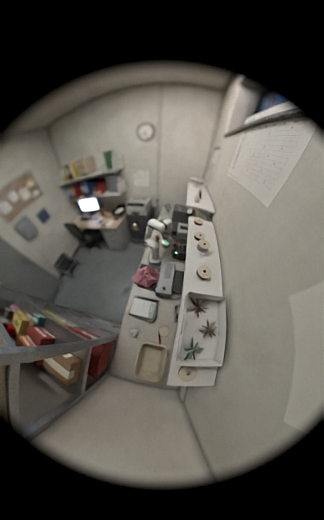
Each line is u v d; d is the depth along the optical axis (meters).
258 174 0.215
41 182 0.760
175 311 0.895
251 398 0.113
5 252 0.528
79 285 1.883
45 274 1.357
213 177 0.770
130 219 1.803
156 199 1.720
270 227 0.215
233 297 0.387
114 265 2.152
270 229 0.216
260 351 0.174
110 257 2.247
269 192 0.191
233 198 0.439
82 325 0.776
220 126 0.391
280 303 0.165
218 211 0.661
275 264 0.199
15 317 0.287
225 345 0.338
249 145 0.194
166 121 0.520
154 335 0.818
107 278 2.001
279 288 0.177
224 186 0.542
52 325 0.417
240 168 0.321
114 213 1.796
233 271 0.424
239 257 0.389
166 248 1.266
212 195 0.808
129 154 0.981
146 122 0.538
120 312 1.712
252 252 0.306
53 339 0.367
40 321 0.382
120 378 0.607
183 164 1.070
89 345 0.399
